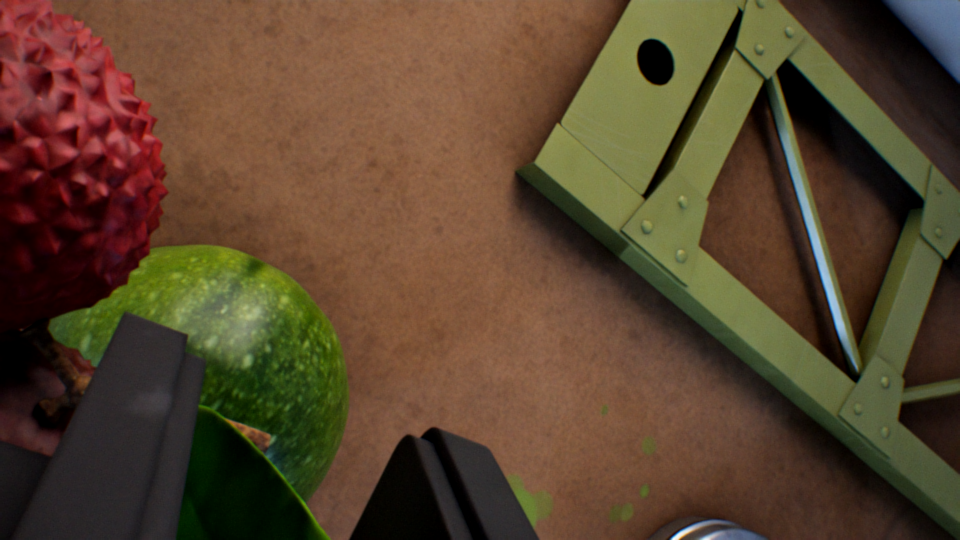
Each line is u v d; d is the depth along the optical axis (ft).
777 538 1.346
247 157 1.031
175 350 0.207
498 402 1.148
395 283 1.100
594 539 1.193
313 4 1.091
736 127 1.330
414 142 1.134
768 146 1.432
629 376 1.251
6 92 0.266
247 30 1.048
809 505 1.385
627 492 1.227
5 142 0.263
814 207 1.402
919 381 1.540
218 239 1.005
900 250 1.516
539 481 1.164
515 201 1.195
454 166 1.157
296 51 1.073
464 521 0.203
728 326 1.278
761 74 1.366
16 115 0.267
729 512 1.308
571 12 1.275
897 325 1.450
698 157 1.288
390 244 1.102
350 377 1.059
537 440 1.169
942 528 1.525
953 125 1.668
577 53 1.272
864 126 1.468
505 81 1.209
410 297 1.107
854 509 1.430
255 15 1.055
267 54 1.056
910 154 1.516
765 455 1.353
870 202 1.533
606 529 1.204
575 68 1.267
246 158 1.030
